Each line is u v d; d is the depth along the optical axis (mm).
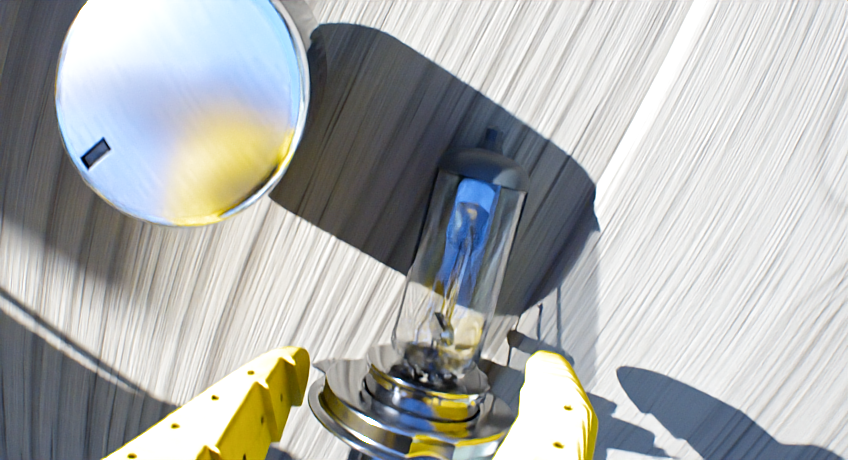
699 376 139
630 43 109
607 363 135
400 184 118
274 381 103
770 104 111
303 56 75
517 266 127
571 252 124
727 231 123
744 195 120
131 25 69
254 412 96
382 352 116
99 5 68
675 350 135
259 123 77
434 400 103
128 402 138
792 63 108
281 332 131
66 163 112
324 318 130
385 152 115
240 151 78
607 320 130
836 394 149
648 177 117
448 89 111
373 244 123
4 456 147
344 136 114
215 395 94
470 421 107
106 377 134
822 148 116
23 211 115
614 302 128
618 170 117
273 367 104
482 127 114
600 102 113
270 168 80
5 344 130
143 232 119
